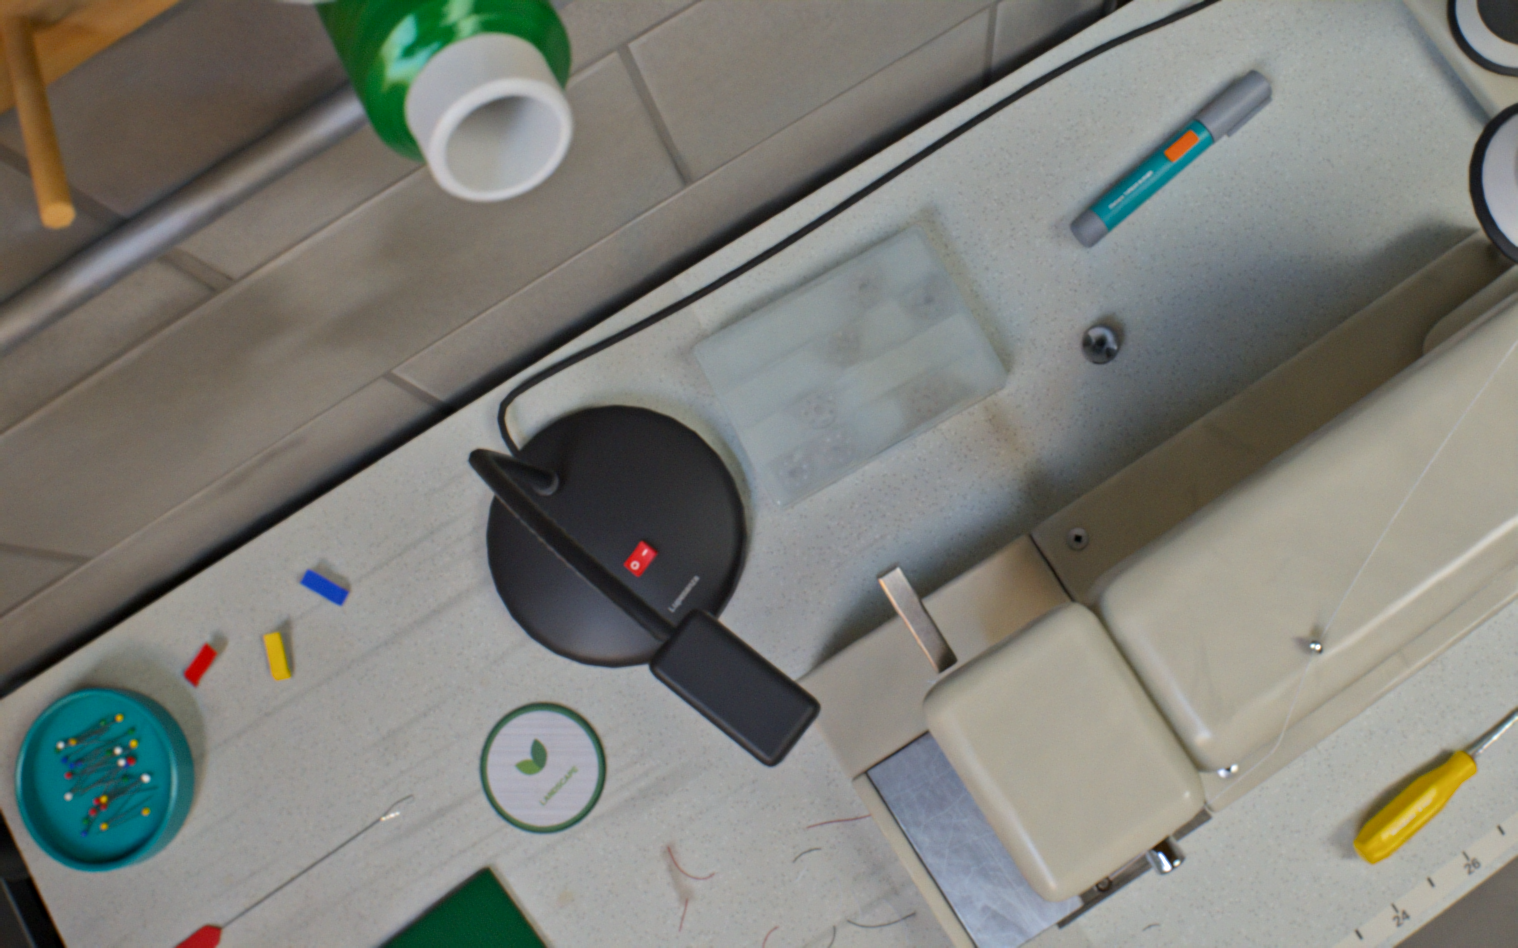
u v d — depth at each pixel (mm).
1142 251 934
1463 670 872
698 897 840
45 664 922
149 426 720
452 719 863
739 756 860
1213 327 922
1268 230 937
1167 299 926
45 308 537
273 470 875
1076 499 897
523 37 343
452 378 921
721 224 966
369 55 335
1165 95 959
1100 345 919
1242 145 951
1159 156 929
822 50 817
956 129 948
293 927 832
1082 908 782
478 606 880
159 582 920
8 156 481
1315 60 965
